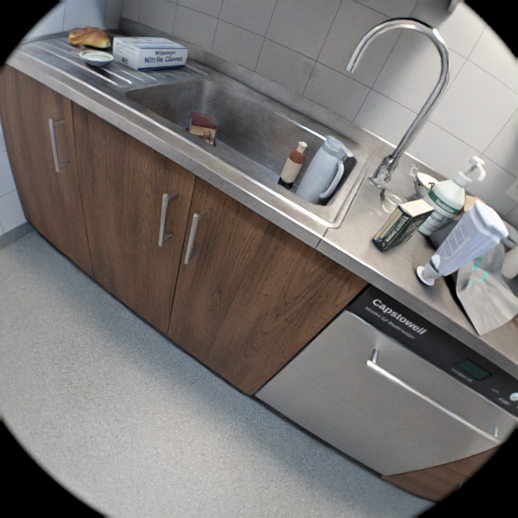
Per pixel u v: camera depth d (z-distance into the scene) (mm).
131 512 702
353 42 760
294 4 769
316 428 909
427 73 716
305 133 844
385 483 993
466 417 560
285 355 746
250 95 889
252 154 957
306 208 515
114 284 1033
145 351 1085
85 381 931
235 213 557
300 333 665
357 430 796
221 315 787
